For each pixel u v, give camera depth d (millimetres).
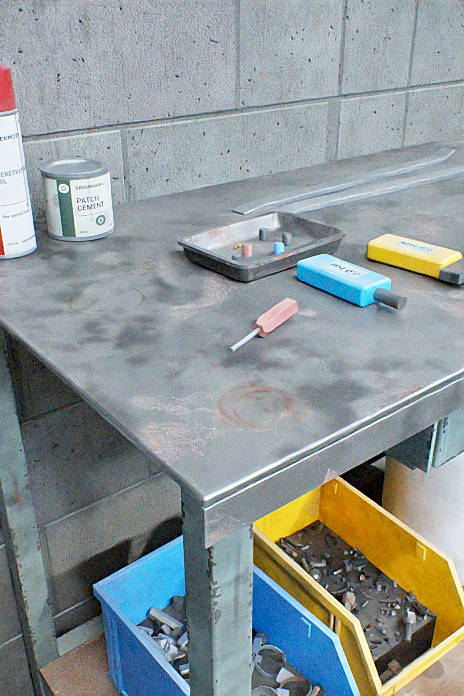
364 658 972
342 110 1205
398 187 1040
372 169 1161
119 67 926
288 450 466
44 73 868
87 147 940
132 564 1069
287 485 470
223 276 742
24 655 1207
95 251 812
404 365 569
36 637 1111
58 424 1074
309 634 985
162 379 550
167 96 986
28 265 772
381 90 1248
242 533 517
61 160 861
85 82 905
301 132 1166
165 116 995
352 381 546
